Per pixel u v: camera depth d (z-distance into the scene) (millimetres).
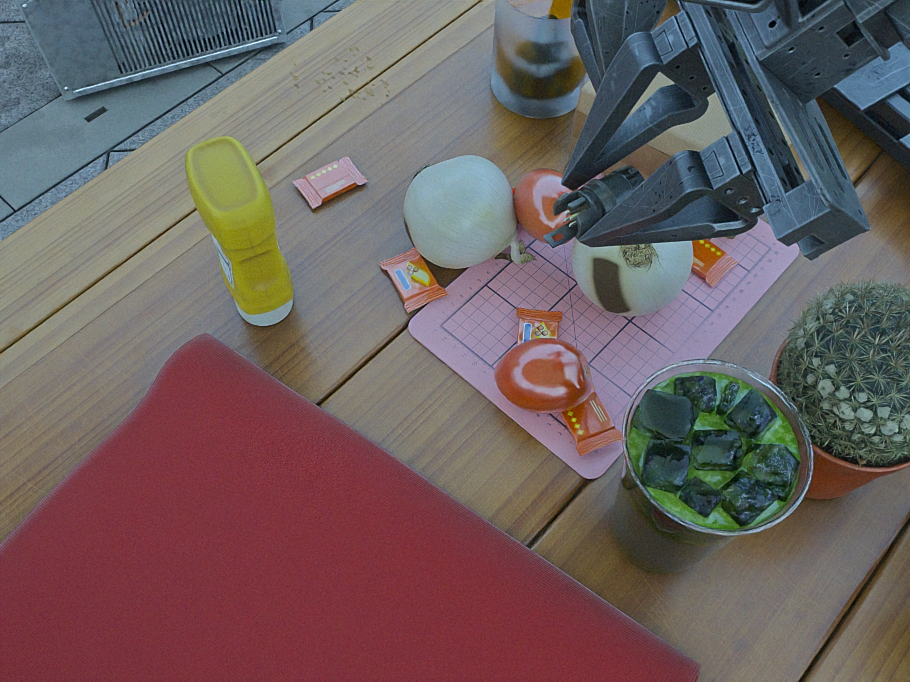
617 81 386
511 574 531
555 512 572
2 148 1737
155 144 1119
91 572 540
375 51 1214
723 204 357
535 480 582
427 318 643
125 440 583
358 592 536
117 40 1718
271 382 602
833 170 334
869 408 468
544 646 512
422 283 652
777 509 431
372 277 664
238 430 578
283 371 620
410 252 671
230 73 1855
